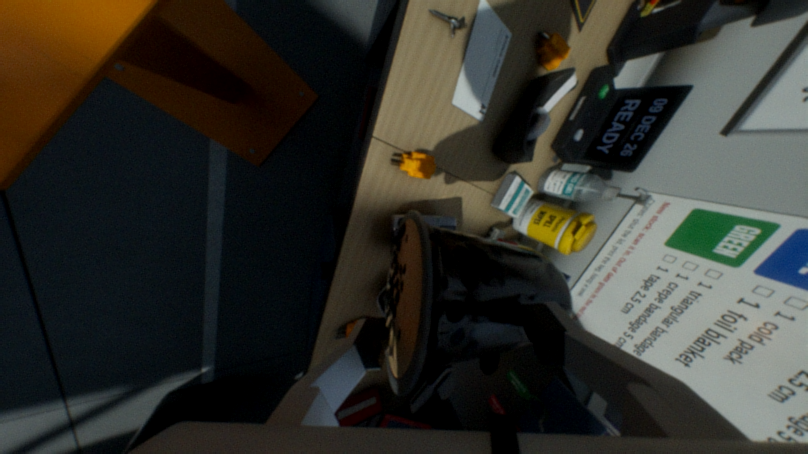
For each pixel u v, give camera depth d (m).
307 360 0.360
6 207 0.548
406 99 0.230
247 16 0.619
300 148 0.847
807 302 0.257
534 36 0.286
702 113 0.357
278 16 0.652
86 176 0.595
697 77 0.369
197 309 0.915
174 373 0.989
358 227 0.273
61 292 0.672
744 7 0.281
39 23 0.140
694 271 0.334
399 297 0.094
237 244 0.883
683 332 0.333
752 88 0.319
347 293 0.317
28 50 0.142
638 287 0.385
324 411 0.061
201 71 0.442
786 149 0.288
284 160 0.836
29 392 0.741
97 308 0.736
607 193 0.379
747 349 0.285
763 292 0.283
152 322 0.846
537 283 0.092
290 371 1.408
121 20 0.155
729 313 0.302
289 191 0.898
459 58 0.242
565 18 0.301
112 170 0.615
